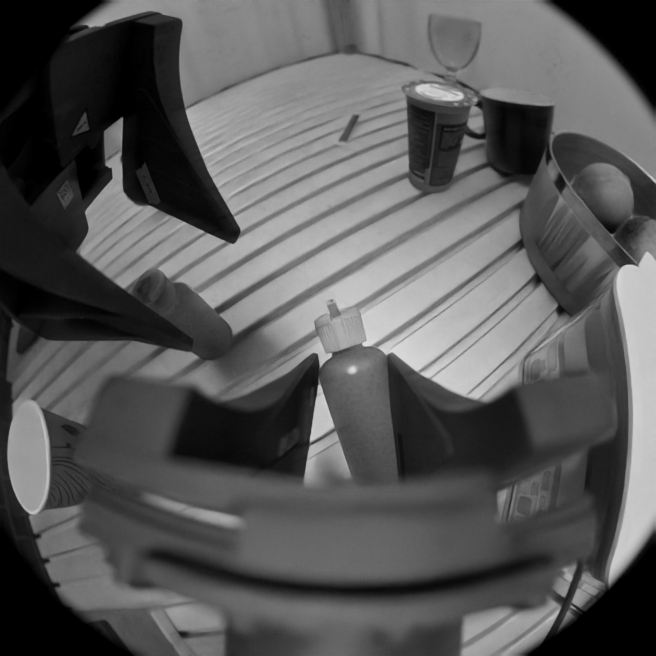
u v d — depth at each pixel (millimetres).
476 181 278
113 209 379
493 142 252
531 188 214
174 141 96
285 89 472
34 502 94
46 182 61
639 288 78
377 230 262
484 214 256
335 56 577
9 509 372
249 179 329
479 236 259
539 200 192
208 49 444
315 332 230
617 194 147
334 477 179
